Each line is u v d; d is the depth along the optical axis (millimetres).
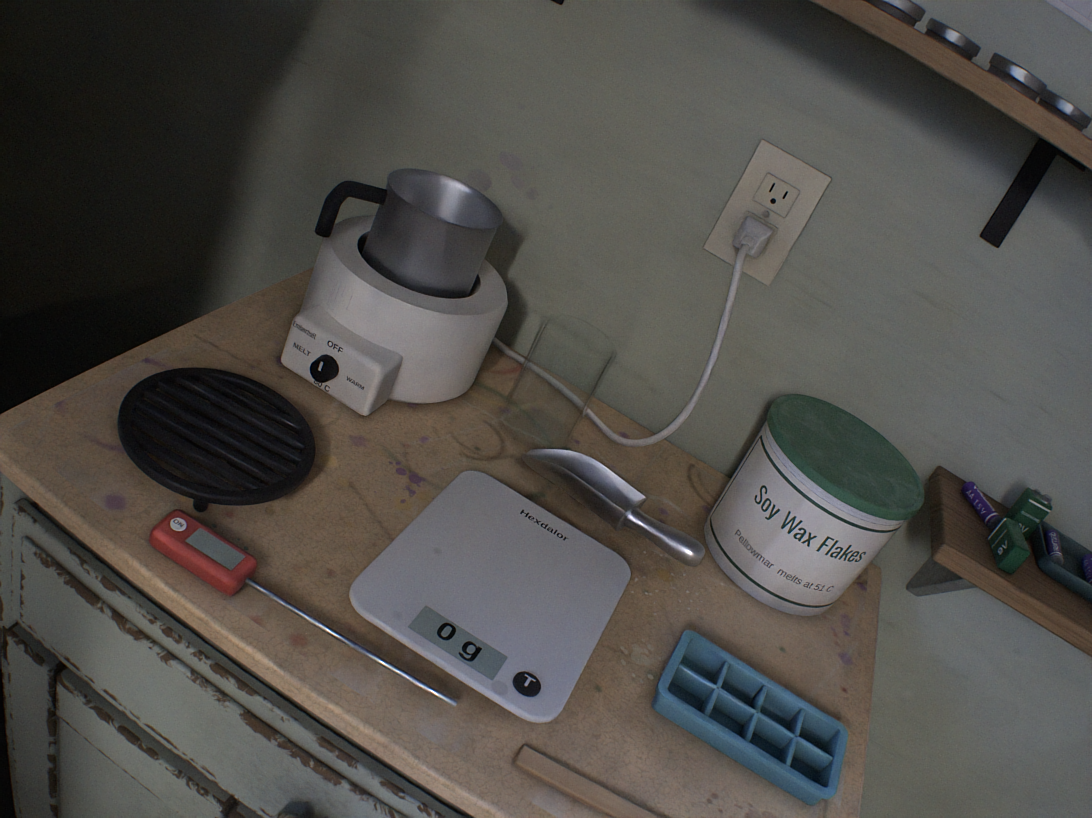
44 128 1043
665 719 583
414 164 890
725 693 599
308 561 567
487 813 475
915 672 908
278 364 724
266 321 767
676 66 771
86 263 1096
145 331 1100
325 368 690
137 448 553
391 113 878
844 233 775
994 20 665
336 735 515
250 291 1017
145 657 531
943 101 705
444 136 868
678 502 809
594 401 895
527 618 584
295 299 816
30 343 1194
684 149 796
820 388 835
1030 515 742
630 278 859
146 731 591
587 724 553
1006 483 804
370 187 710
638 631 645
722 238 810
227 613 505
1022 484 798
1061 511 793
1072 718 863
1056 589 711
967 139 709
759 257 805
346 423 700
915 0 682
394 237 713
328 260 718
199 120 957
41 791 691
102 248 1076
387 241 718
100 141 1017
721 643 672
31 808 721
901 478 733
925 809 969
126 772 604
